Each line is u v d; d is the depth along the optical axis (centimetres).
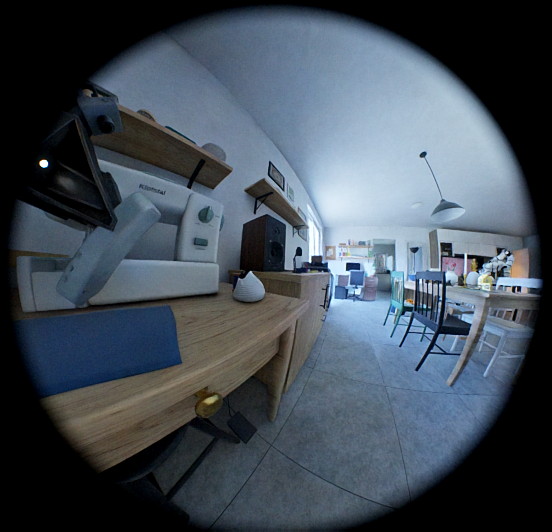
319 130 59.6
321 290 74.4
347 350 79.0
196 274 20.8
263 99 31.7
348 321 142.3
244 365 13.2
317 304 65.9
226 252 61.1
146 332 6.0
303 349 51.3
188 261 20.2
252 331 11.7
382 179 95.8
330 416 25.1
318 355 80.0
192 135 24.6
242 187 63.3
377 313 152.2
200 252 22.4
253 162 66.6
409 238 189.5
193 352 6.4
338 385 44.1
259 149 68.8
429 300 71.6
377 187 117.2
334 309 202.6
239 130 45.6
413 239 180.5
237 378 11.8
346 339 97.7
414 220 146.9
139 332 5.5
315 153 94.7
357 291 310.4
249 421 25.1
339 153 84.0
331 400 34.5
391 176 81.4
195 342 7.7
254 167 68.7
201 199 20.0
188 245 19.7
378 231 257.7
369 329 107.1
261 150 71.3
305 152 96.2
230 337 9.9
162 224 29.7
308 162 113.9
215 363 6.0
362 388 35.9
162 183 12.0
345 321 143.9
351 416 21.6
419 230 162.4
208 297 22.9
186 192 17.1
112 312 5.6
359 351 72.9
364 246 276.0
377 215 203.4
